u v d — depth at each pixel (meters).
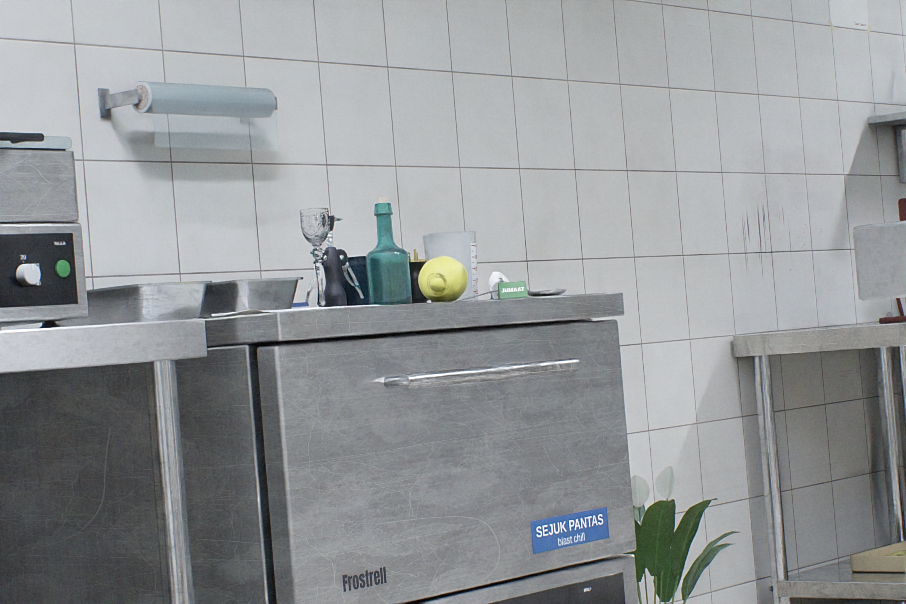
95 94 3.527
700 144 4.957
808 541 5.199
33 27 3.435
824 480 5.281
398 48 4.139
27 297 2.784
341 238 3.969
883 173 5.644
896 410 5.599
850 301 5.453
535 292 3.321
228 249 3.738
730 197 5.041
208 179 3.713
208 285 3.256
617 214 4.673
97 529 3.012
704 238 4.939
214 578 2.853
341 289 3.387
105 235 3.520
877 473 5.494
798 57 5.342
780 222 5.212
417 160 4.157
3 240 2.761
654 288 4.763
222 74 3.760
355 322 2.868
